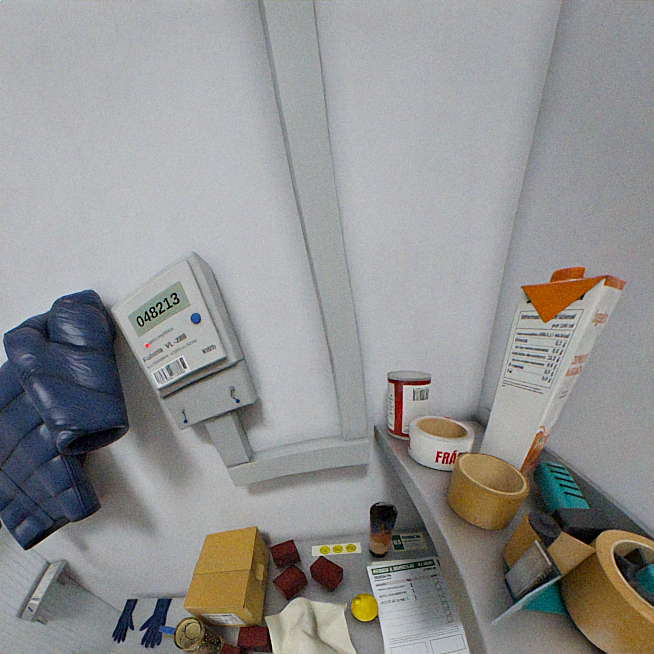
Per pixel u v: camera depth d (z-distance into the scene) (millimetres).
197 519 693
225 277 193
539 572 98
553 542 104
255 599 552
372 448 435
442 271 134
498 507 149
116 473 551
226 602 499
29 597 942
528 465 167
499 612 130
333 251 137
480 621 135
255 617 540
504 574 144
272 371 332
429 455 242
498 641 119
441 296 162
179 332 222
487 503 155
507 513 149
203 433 453
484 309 151
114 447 479
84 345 195
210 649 515
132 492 611
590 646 77
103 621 1485
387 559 566
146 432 448
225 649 510
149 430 444
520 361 104
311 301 219
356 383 300
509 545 140
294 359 308
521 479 141
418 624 440
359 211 102
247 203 107
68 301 150
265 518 663
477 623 137
